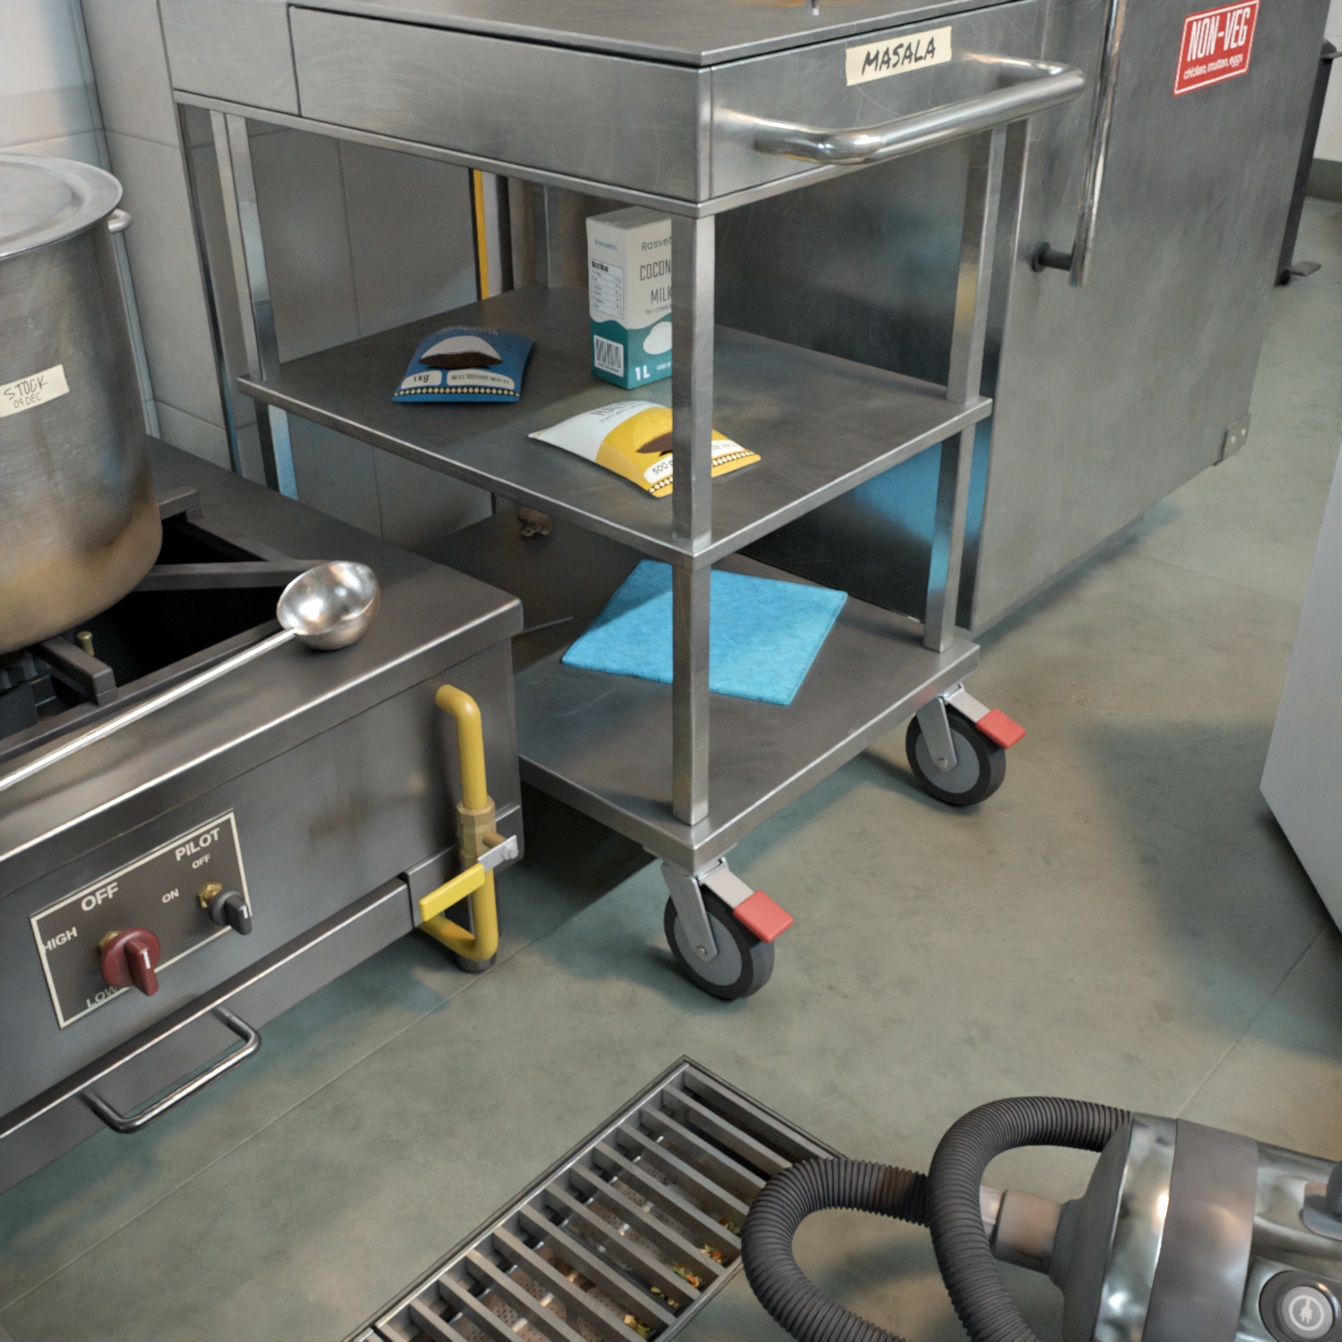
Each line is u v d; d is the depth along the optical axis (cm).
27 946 107.4
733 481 138.6
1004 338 163.7
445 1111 137.7
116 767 110.5
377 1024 147.1
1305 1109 137.5
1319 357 305.8
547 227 184.0
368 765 127.0
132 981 111.5
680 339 119.1
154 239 164.4
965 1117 110.1
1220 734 189.6
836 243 173.1
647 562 187.3
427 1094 139.4
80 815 105.8
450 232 183.7
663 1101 140.9
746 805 145.1
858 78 118.8
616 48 108.9
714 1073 141.5
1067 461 185.9
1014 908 161.4
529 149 118.8
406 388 155.4
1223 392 217.4
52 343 111.2
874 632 173.3
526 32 114.0
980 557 177.1
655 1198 130.9
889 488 181.8
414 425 150.3
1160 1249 95.3
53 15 154.8
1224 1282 93.8
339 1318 119.6
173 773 110.3
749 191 113.7
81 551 118.6
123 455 121.2
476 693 134.1
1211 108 182.7
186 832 114.7
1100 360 183.2
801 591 180.7
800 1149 134.8
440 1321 119.5
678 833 141.4
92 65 159.5
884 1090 139.6
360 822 128.6
